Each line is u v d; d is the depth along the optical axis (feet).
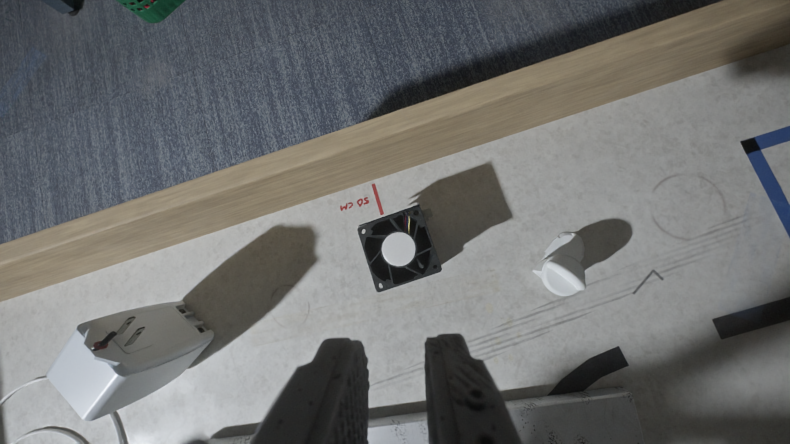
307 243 0.996
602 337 0.876
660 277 0.882
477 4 2.911
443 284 0.938
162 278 1.026
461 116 0.711
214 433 0.942
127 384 0.718
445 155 0.980
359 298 0.956
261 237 1.013
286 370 0.947
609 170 0.937
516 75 0.682
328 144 0.702
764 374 0.827
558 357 0.880
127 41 3.233
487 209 0.956
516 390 0.879
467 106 0.683
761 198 0.886
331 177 0.851
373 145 0.720
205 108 3.036
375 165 0.866
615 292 0.889
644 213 0.911
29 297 1.063
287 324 0.966
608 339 0.874
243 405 0.945
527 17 2.846
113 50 3.234
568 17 2.808
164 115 3.069
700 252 0.882
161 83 3.123
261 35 3.089
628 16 2.756
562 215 0.932
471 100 0.684
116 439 0.968
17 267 0.789
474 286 0.928
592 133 0.957
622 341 0.870
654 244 0.897
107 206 2.992
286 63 3.019
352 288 0.962
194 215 0.813
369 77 2.914
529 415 0.820
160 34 3.206
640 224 0.908
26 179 3.120
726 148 0.914
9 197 3.110
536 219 0.938
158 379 0.821
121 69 3.192
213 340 0.982
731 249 0.876
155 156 3.016
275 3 3.124
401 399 0.905
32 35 3.363
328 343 0.243
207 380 0.966
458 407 0.167
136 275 1.037
